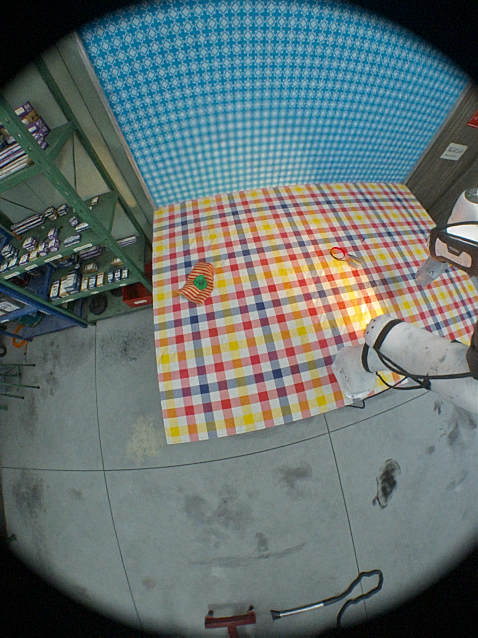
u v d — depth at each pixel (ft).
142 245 4.535
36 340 5.644
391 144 2.971
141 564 3.389
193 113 2.234
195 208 3.622
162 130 2.354
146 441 4.607
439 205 5.149
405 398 4.738
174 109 2.124
